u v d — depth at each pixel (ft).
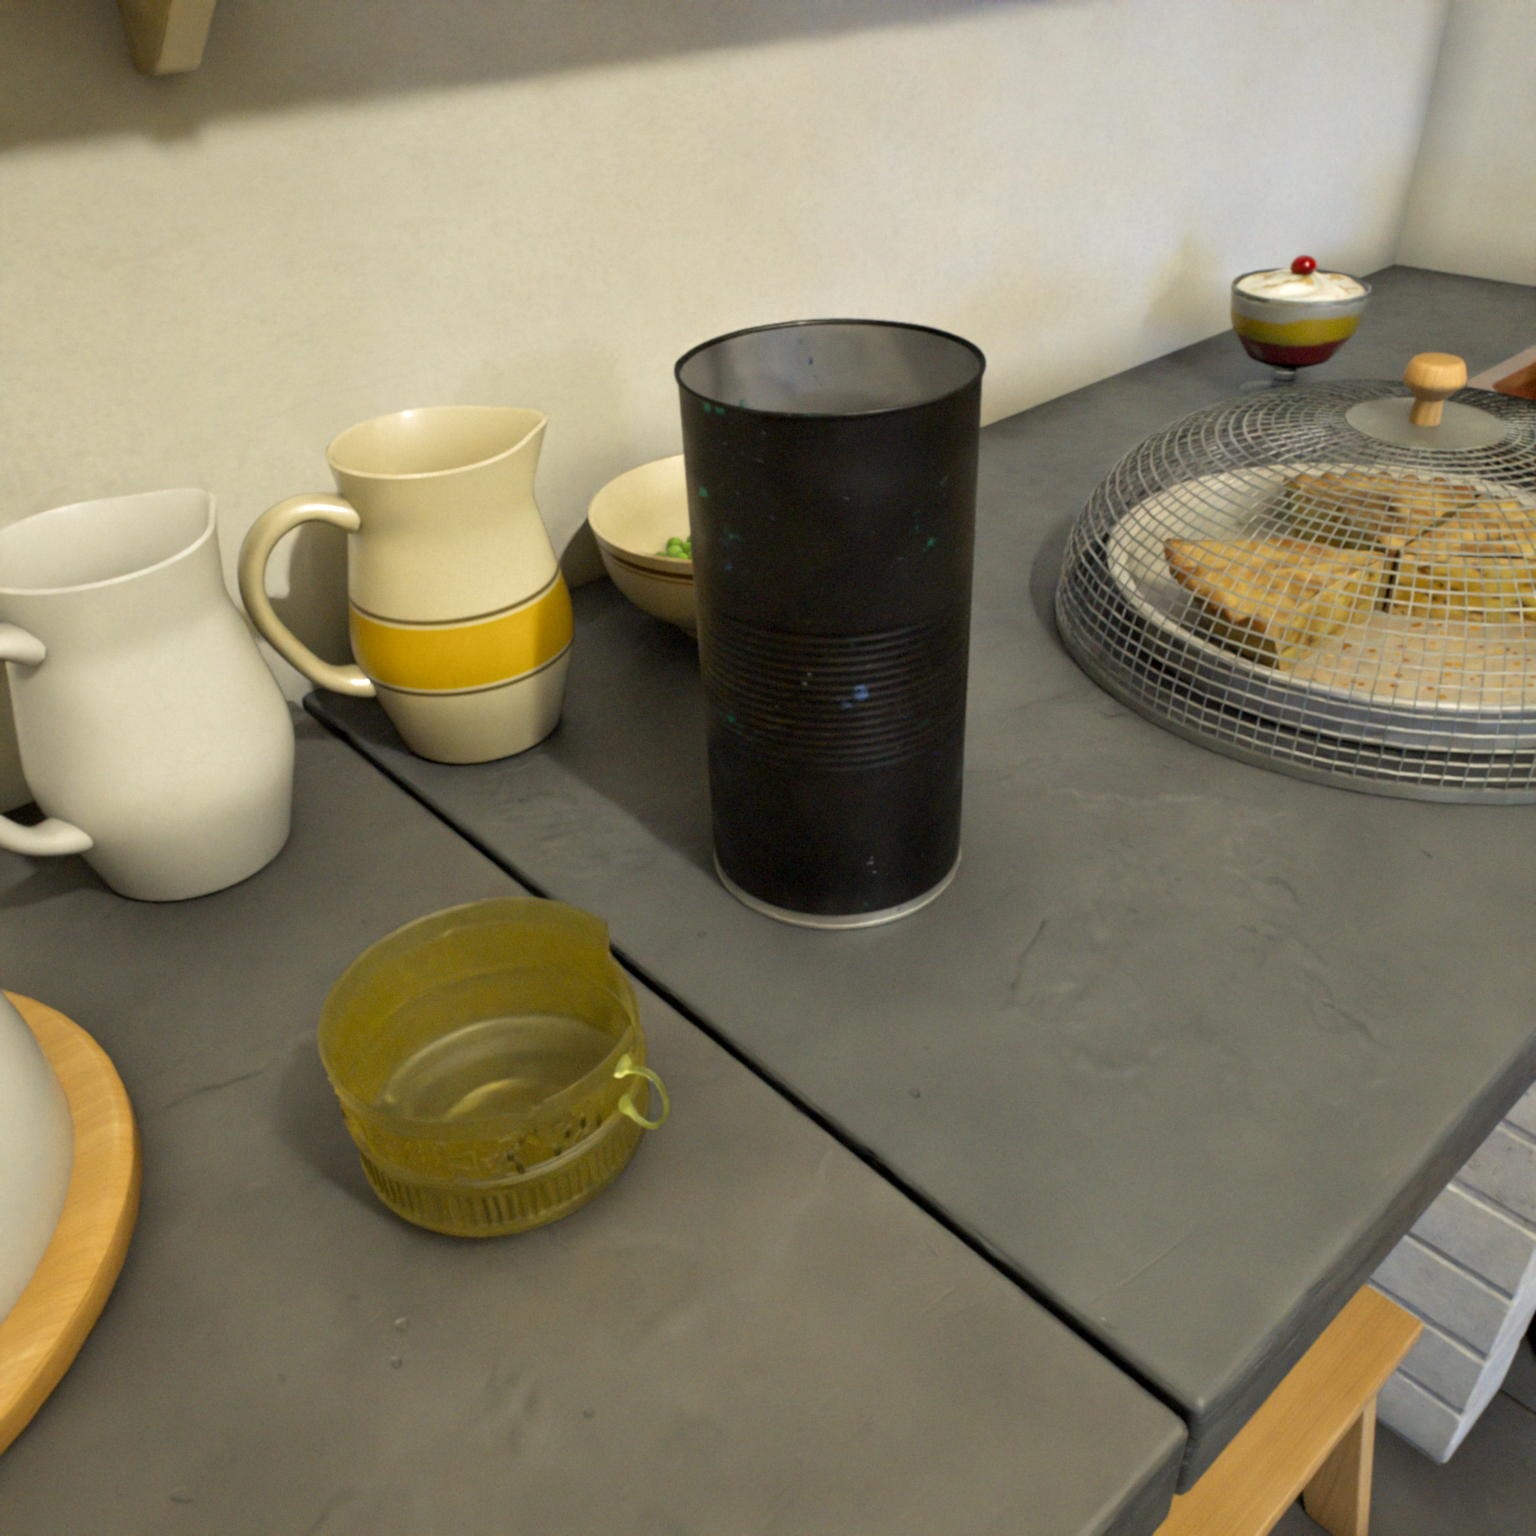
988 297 2.963
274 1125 1.445
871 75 2.500
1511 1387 3.952
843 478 1.345
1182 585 1.968
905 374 1.580
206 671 1.637
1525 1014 1.505
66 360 1.784
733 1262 1.279
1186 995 1.552
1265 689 1.989
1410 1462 3.781
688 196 2.336
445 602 1.840
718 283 2.453
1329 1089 1.426
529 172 2.120
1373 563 2.170
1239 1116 1.401
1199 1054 1.475
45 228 1.708
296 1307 1.258
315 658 1.911
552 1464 1.124
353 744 2.108
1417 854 1.749
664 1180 1.363
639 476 2.410
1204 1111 1.408
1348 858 1.748
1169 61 3.059
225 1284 1.282
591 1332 1.224
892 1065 1.480
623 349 2.371
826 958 1.630
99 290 1.778
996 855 1.784
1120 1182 1.338
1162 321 3.448
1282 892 1.697
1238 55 3.222
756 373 1.587
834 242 2.601
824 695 1.487
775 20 2.313
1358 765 1.853
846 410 1.633
